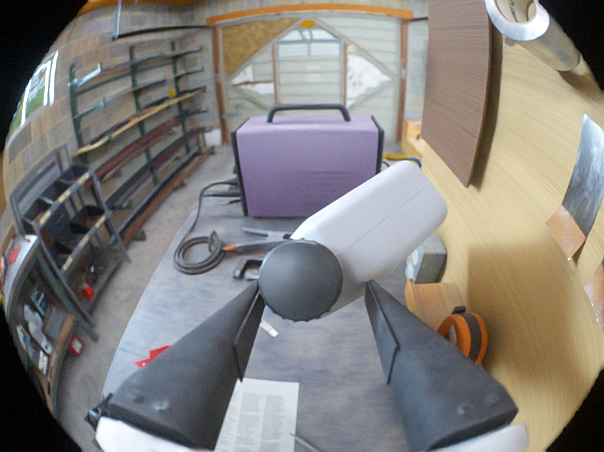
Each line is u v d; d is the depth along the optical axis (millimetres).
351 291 154
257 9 2917
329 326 571
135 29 1924
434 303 378
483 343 251
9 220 777
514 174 245
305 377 474
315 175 794
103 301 1648
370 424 387
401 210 170
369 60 3451
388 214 167
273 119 818
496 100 257
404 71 3381
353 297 161
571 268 149
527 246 224
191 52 2952
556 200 174
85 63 1361
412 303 374
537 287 200
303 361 503
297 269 126
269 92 3801
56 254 1316
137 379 59
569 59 72
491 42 224
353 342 536
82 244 1408
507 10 112
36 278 1143
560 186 165
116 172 1858
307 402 431
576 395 77
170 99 2811
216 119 4053
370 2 2817
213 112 3974
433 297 388
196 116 3892
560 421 77
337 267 125
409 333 93
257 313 126
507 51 198
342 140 727
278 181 812
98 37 1353
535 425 124
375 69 3503
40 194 1109
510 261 257
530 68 168
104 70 1559
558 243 171
